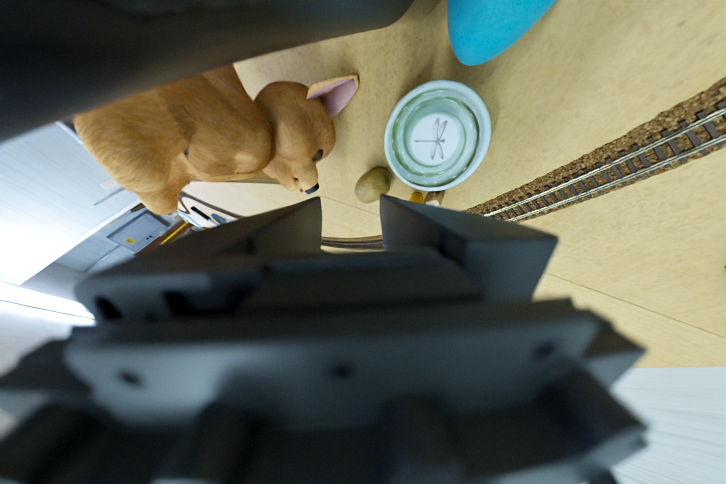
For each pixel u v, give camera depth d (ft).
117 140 0.225
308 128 0.494
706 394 0.644
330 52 0.507
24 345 2.957
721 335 0.548
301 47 0.530
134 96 0.240
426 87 0.415
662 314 0.609
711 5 0.216
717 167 0.316
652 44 0.263
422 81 0.464
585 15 0.277
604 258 0.574
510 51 0.354
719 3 0.212
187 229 9.031
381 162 0.720
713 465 0.563
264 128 0.427
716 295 0.474
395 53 0.445
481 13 0.245
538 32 0.317
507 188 0.567
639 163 0.367
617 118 0.346
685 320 0.579
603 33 0.281
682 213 0.394
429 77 0.451
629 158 0.368
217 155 0.375
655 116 0.317
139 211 7.883
